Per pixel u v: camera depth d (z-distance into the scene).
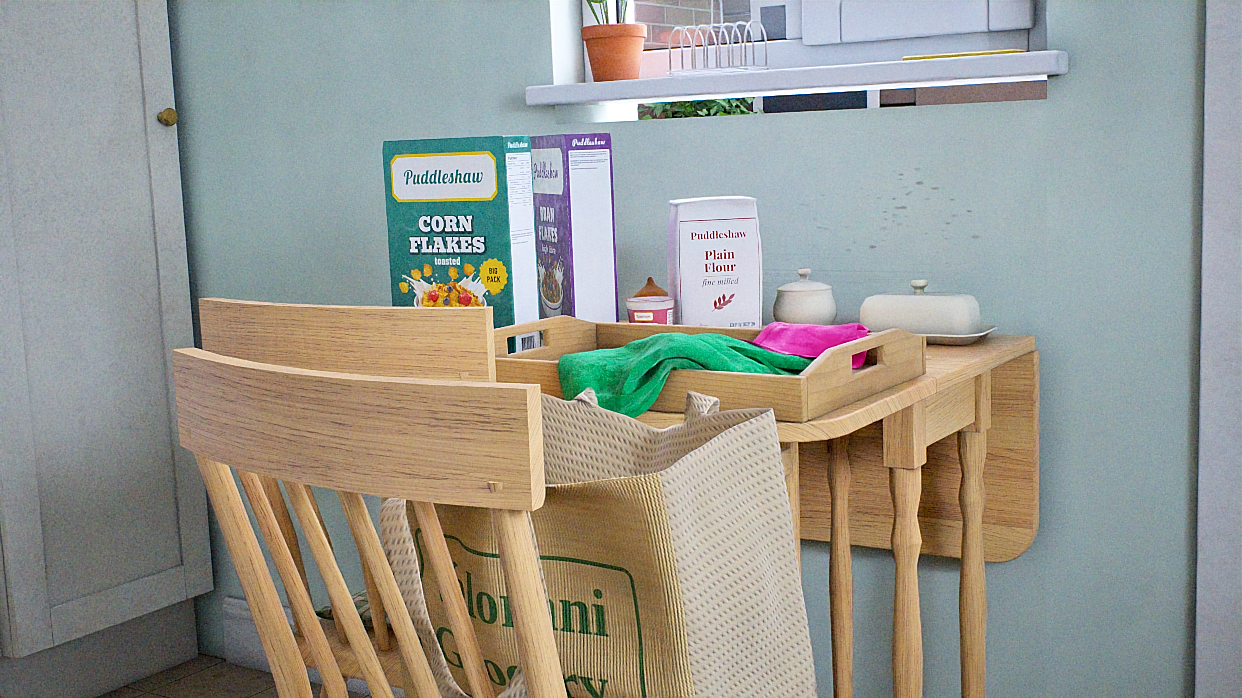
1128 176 1.895
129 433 2.781
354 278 2.663
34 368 2.602
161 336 2.834
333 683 1.200
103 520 2.740
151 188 2.794
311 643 1.187
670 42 2.203
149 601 2.828
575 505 1.146
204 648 3.038
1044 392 1.995
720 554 1.143
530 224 1.870
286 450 1.053
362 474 1.004
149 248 2.801
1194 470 1.901
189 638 2.998
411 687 1.362
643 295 2.112
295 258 2.737
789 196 2.163
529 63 2.385
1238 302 1.828
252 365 1.085
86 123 2.671
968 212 2.018
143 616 2.898
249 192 2.780
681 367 1.488
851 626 2.020
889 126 2.063
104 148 2.706
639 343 1.534
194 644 3.010
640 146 2.292
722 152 2.214
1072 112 1.922
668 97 2.219
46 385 2.624
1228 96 1.801
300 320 1.506
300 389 1.033
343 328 1.477
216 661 2.987
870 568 2.175
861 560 2.181
